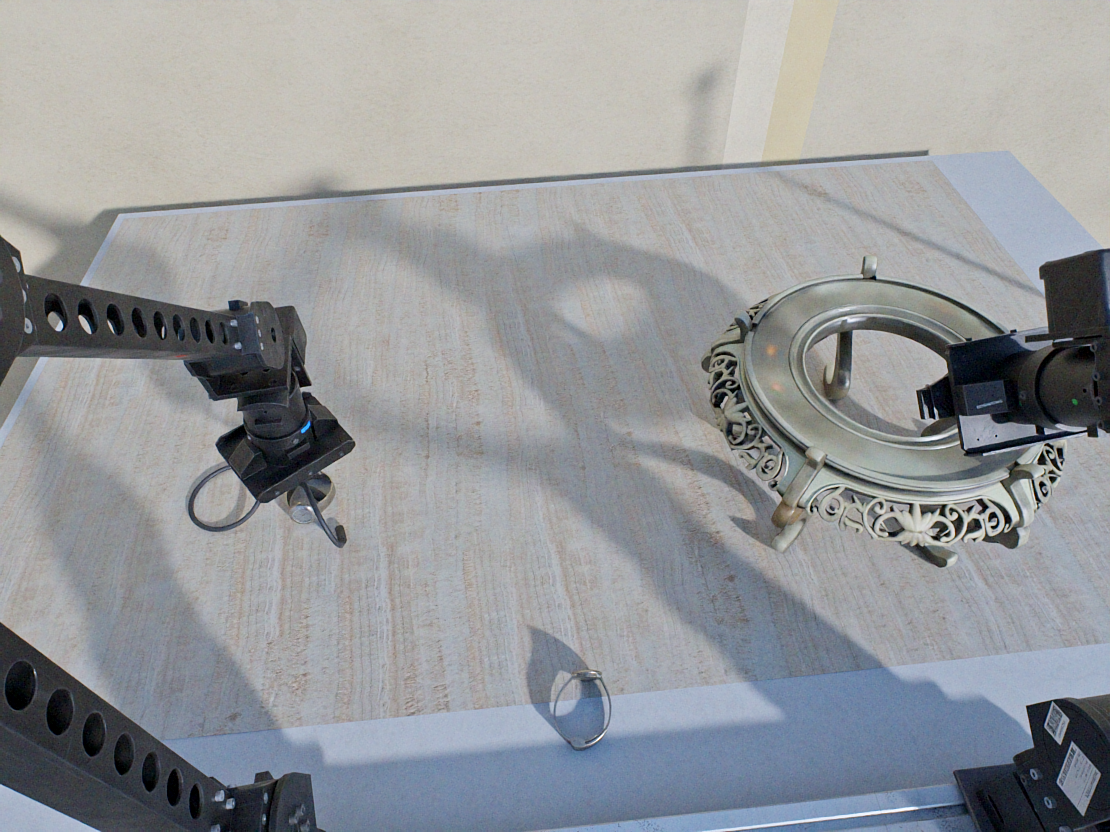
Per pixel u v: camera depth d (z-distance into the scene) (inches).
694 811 24.93
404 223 48.57
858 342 39.97
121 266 46.24
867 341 40.00
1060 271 18.17
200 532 32.87
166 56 46.91
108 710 12.49
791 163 57.17
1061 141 57.72
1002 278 43.30
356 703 27.62
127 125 50.14
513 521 32.86
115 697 27.97
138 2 44.34
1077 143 57.98
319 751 26.53
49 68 46.79
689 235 46.89
